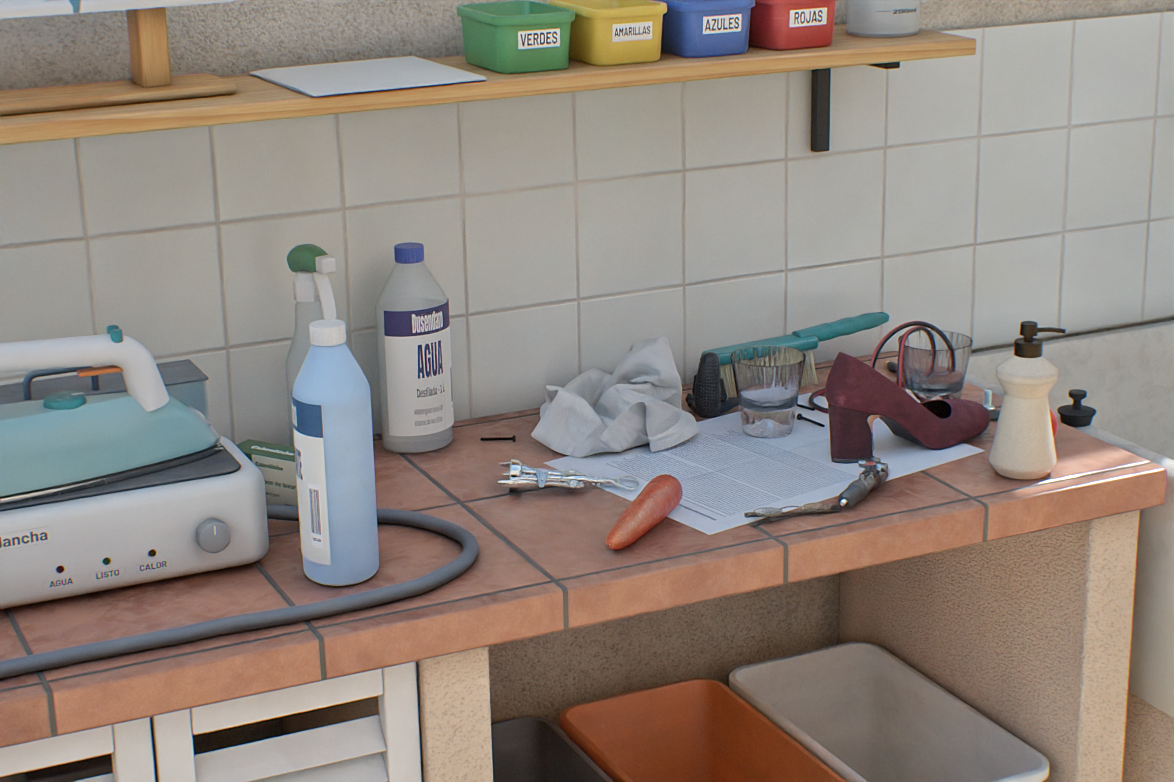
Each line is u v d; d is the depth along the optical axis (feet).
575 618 6.580
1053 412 8.390
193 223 7.564
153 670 6.009
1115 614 7.733
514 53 7.329
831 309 8.888
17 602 6.412
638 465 7.664
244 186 7.610
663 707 8.690
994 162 9.055
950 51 8.004
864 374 7.530
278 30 7.537
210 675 6.080
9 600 6.395
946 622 8.553
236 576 6.694
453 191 7.977
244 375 7.807
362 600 6.387
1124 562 7.682
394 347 7.703
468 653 6.557
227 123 6.843
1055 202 9.259
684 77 7.532
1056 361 9.332
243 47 7.497
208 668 6.071
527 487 7.459
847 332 8.676
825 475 7.516
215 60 7.466
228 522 6.642
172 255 7.562
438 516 7.190
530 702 8.786
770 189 8.595
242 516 6.658
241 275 7.697
